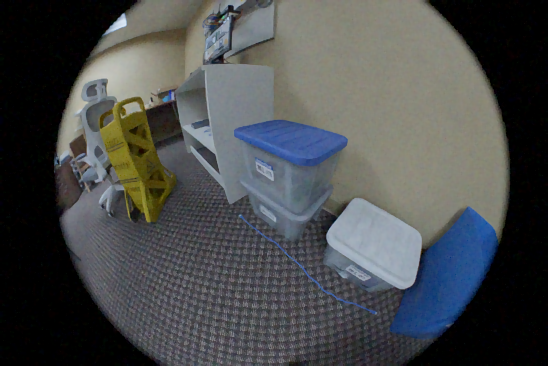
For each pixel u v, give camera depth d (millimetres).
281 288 449
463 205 212
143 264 382
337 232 429
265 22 465
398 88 314
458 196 235
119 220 539
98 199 601
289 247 623
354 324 269
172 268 435
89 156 283
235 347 196
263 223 743
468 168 178
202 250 563
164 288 331
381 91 368
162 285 339
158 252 480
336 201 754
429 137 298
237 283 453
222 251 578
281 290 441
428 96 237
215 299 371
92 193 624
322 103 571
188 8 599
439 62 127
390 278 252
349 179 644
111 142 343
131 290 217
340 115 540
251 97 641
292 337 258
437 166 302
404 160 412
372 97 406
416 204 415
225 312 329
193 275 441
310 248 617
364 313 301
